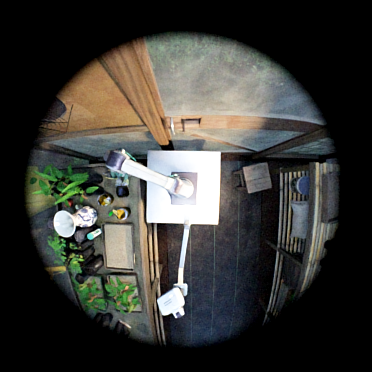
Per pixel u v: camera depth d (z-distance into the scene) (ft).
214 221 3.475
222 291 6.258
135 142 5.940
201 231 6.113
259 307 6.313
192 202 2.743
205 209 3.461
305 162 5.940
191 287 6.251
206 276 6.218
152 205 3.462
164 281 6.242
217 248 6.150
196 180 2.722
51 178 2.767
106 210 3.469
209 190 3.437
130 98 1.494
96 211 3.465
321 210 3.422
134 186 3.431
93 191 2.778
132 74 1.119
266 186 4.692
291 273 4.635
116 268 3.373
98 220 3.482
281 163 5.951
